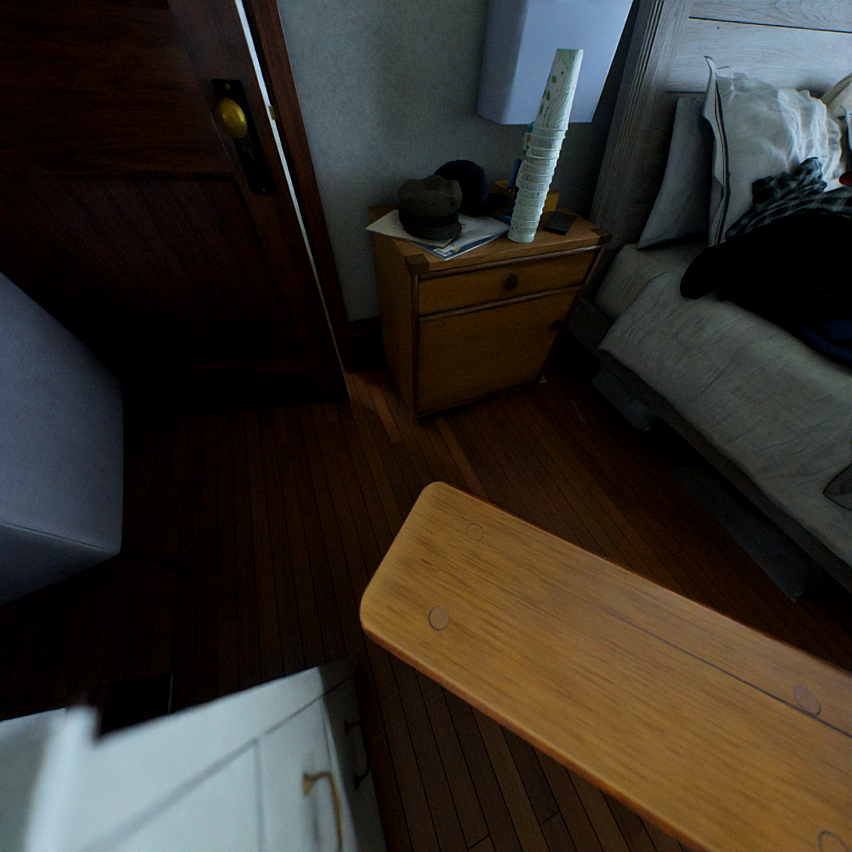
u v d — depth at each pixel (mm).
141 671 796
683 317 917
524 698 471
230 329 1004
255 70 561
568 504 1126
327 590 926
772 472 802
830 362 709
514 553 600
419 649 503
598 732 452
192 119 600
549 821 674
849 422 665
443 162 968
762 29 923
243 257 830
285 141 797
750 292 817
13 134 585
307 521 1048
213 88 571
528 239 830
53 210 695
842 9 978
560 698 473
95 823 148
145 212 721
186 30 515
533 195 745
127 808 164
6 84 536
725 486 1131
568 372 1559
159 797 183
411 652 500
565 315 1122
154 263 813
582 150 1102
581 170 1158
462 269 792
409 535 607
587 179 1195
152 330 971
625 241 1200
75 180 659
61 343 791
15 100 552
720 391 869
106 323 932
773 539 1020
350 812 460
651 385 1056
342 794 452
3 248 742
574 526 1077
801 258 767
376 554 993
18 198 671
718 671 502
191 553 972
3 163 615
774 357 758
